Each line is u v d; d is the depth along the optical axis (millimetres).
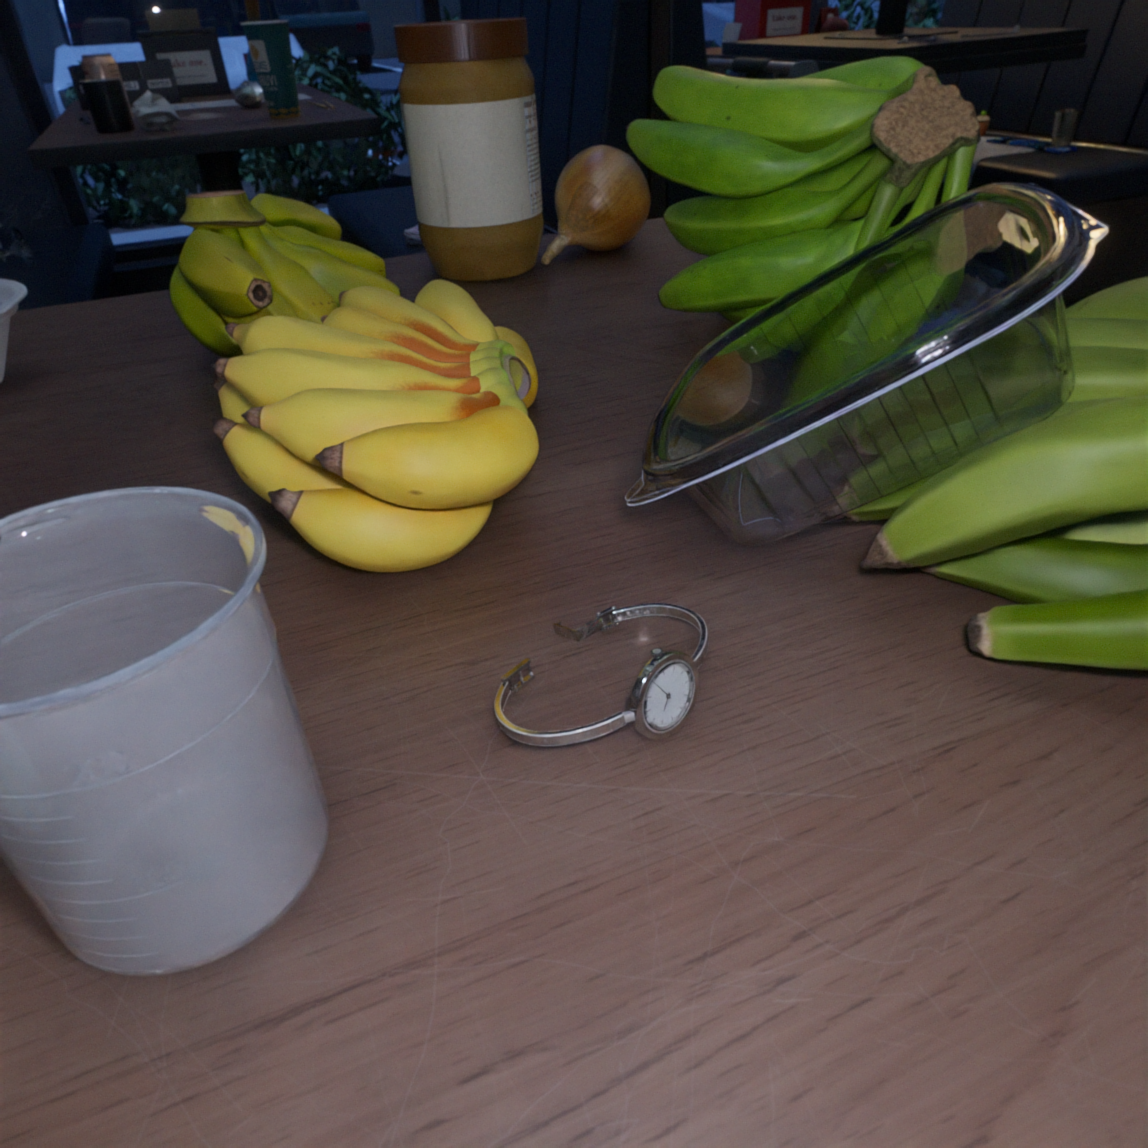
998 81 2943
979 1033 171
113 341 569
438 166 597
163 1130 164
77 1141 163
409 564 306
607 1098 164
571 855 211
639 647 276
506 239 625
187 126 1654
